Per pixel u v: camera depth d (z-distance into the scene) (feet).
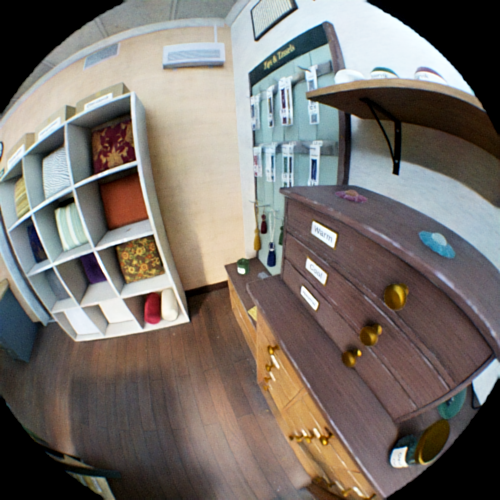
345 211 0.776
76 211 2.833
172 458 1.748
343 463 0.497
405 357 0.484
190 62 2.379
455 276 0.295
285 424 2.466
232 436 2.462
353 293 0.828
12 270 2.515
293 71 1.402
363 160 1.354
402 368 0.488
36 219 1.989
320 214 0.958
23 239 2.137
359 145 1.319
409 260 0.455
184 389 3.489
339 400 0.701
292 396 1.399
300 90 1.513
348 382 0.787
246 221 5.403
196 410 3.015
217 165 4.513
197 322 5.421
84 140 2.332
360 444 0.395
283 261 1.565
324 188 1.233
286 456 1.899
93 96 1.513
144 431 2.240
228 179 4.835
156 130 3.407
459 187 0.488
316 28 0.577
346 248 0.825
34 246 2.381
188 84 2.954
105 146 2.725
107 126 2.706
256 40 1.595
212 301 6.209
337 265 0.927
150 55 1.929
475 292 0.200
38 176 1.830
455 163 0.444
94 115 1.902
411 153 0.823
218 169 4.583
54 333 4.037
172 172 4.173
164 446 2.006
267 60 1.645
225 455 2.010
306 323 1.243
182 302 4.902
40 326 4.017
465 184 0.419
